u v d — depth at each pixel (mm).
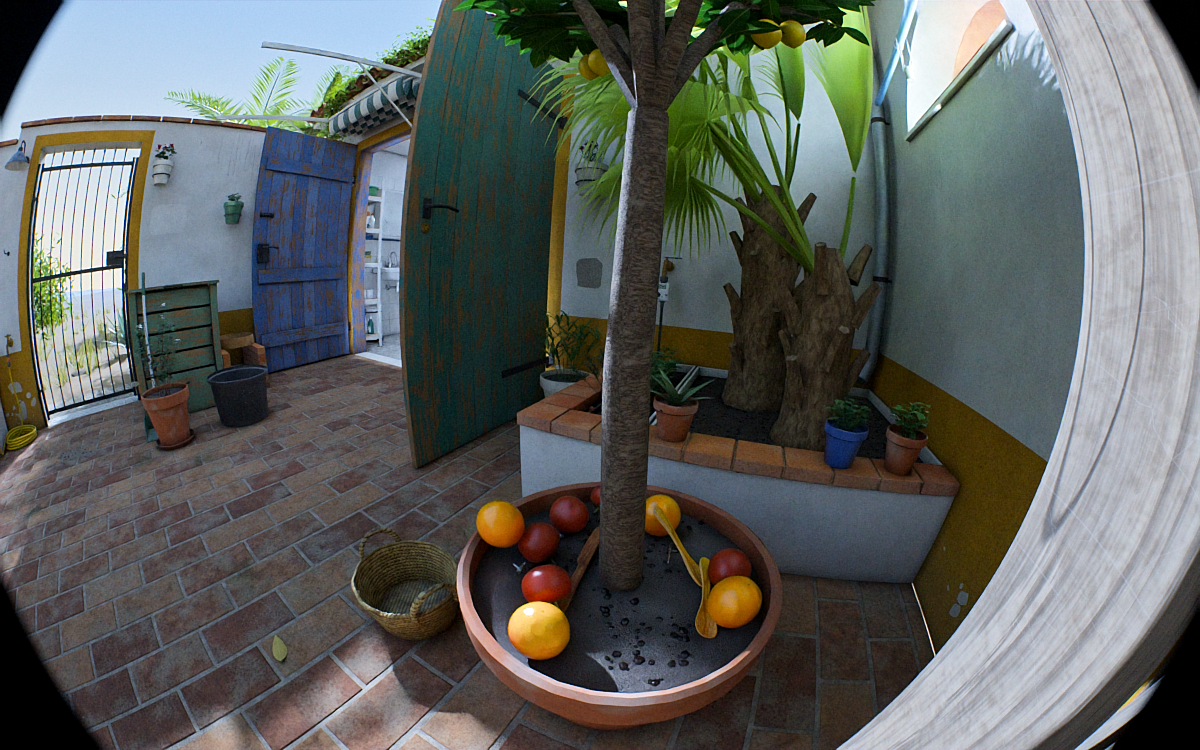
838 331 863
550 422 1068
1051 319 369
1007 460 468
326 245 2641
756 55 1462
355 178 2794
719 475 903
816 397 965
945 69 772
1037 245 400
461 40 1103
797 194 1555
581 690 297
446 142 1216
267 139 1779
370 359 2974
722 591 430
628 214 429
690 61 411
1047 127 273
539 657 346
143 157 894
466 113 1268
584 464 1054
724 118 1612
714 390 1623
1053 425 337
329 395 1995
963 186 695
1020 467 416
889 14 849
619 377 459
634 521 491
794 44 478
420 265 1238
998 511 451
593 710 286
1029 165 374
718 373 1844
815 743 343
